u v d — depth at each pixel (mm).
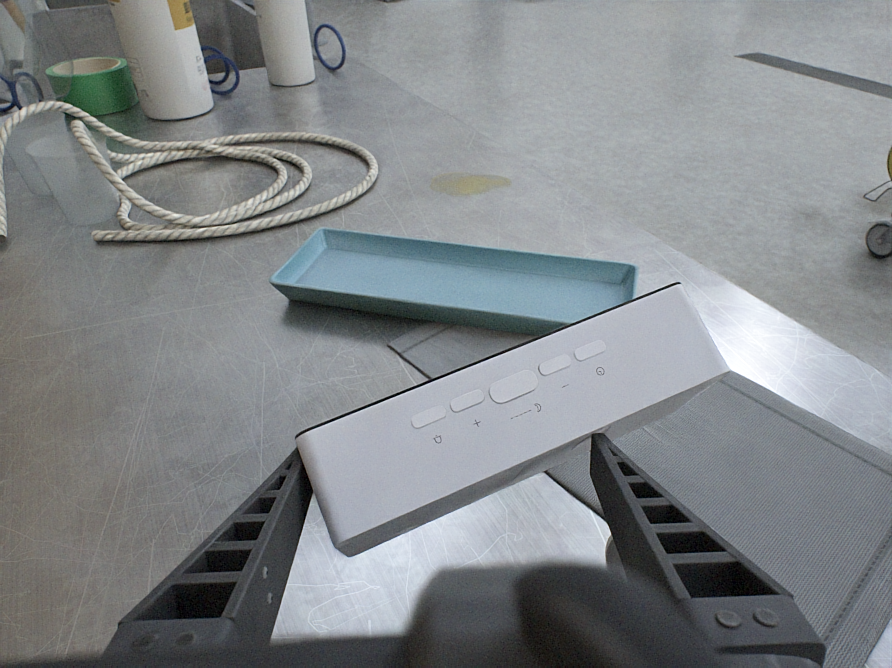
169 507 323
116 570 295
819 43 4662
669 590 133
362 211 592
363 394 389
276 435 363
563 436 193
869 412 370
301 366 412
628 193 2646
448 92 3830
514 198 610
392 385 396
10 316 463
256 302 473
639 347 205
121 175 656
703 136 3166
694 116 3409
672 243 2299
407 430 189
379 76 962
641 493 174
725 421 362
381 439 188
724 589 143
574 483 329
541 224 566
